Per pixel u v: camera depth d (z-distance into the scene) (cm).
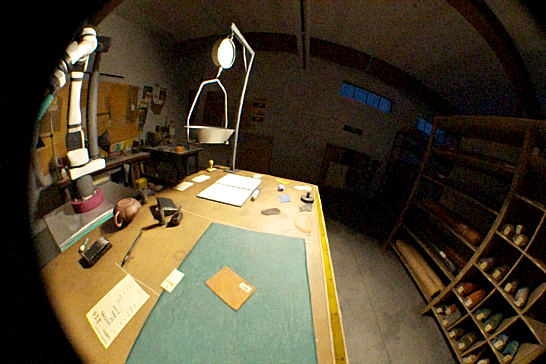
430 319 80.9
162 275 19.2
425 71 149.6
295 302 26.1
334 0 77.5
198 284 22.1
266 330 18.9
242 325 18.3
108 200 25.4
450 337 49.3
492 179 81.7
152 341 7.3
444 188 151.9
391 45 129.0
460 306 66.8
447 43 73.2
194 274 23.7
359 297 108.5
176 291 18.1
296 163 326.5
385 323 83.4
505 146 63.8
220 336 14.8
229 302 21.5
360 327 80.7
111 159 65.4
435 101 203.7
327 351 17.0
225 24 117.1
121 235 19.4
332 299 28.5
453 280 72.7
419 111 278.8
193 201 48.7
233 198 59.0
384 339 69.7
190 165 305.7
